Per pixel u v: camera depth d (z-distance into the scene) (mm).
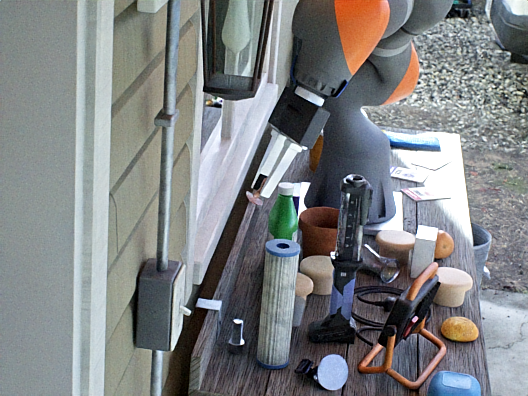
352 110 2667
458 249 2668
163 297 1605
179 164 1891
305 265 2380
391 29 2103
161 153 1557
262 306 2052
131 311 1623
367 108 6680
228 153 2596
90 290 1302
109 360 1505
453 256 2627
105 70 1229
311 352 2150
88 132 1230
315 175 2791
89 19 1182
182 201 1930
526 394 3710
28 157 1217
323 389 2027
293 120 1973
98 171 1252
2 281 1279
